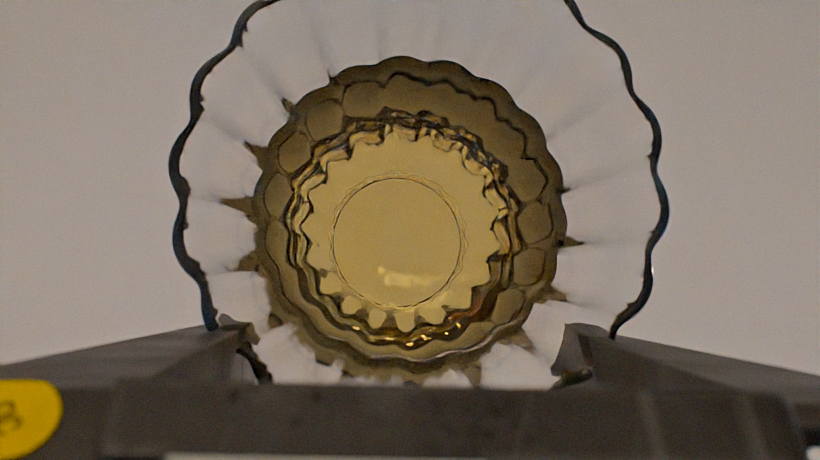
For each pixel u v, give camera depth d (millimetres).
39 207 373
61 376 94
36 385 86
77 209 372
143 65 431
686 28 453
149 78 425
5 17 453
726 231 367
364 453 77
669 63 435
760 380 107
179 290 346
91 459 81
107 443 77
